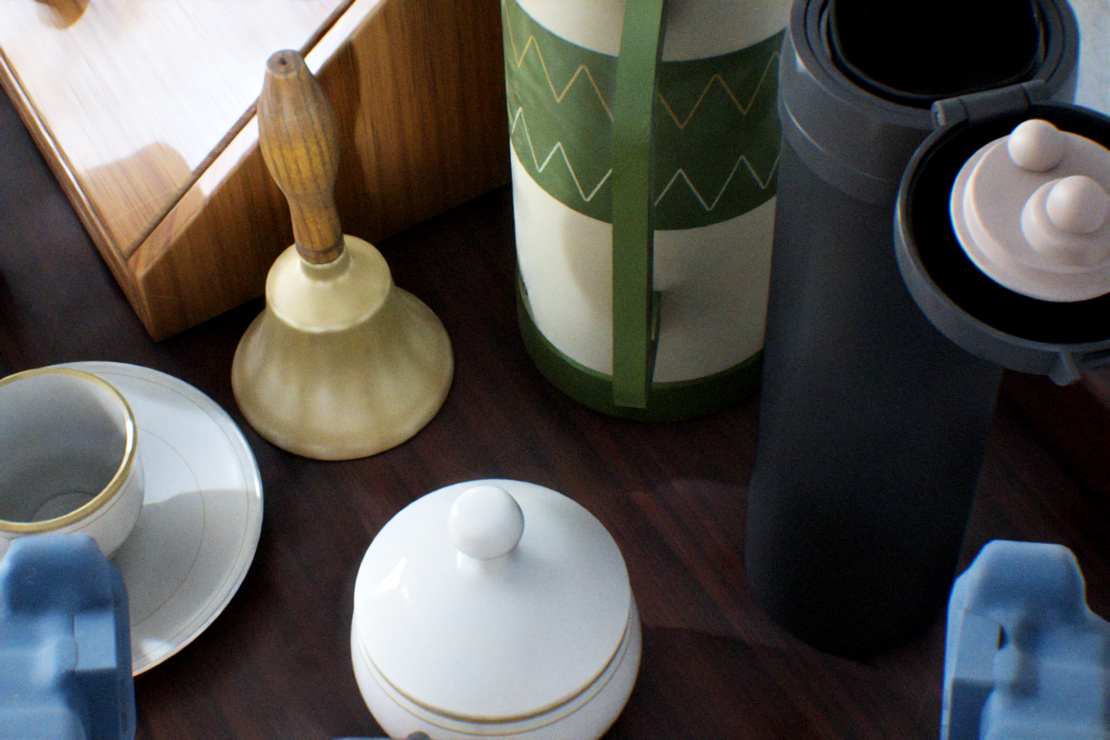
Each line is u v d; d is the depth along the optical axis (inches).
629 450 29.11
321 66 28.43
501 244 31.67
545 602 24.03
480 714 23.88
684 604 27.49
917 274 17.94
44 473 28.77
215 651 27.66
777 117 25.18
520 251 28.84
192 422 29.30
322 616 27.86
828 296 21.58
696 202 25.75
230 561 27.71
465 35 29.31
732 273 27.06
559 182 26.29
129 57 30.86
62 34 31.95
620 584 24.69
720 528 28.18
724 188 25.67
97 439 28.52
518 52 25.36
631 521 28.37
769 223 26.73
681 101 24.35
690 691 26.68
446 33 29.09
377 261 28.84
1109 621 26.73
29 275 32.12
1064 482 28.13
